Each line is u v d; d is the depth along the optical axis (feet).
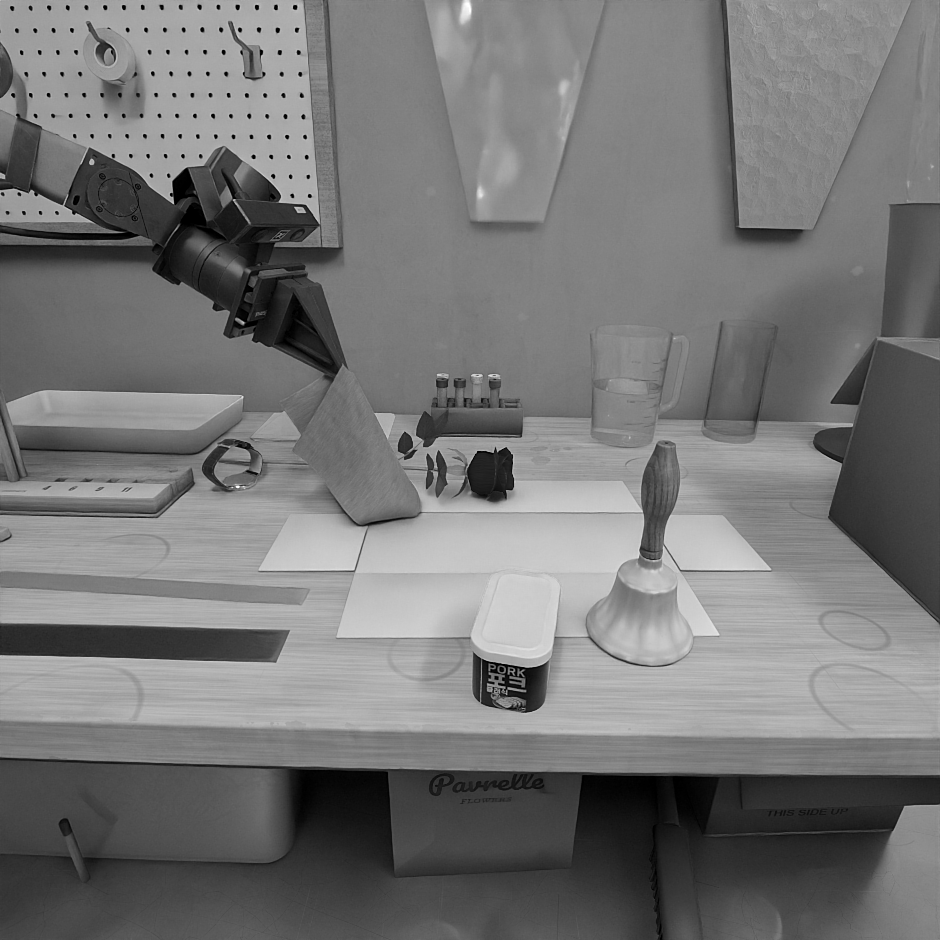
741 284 2.998
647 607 1.399
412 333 3.110
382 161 2.795
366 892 2.083
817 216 2.802
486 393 3.233
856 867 2.182
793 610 1.615
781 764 1.247
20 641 1.440
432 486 2.321
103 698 1.277
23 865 2.135
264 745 1.237
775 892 2.098
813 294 3.013
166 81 2.601
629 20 2.568
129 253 2.964
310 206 2.799
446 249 2.946
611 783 2.514
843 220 2.875
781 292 3.011
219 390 3.239
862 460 1.935
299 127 2.670
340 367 1.942
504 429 2.867
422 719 1.242
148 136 2.686
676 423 3.138
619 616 1.439
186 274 1.878
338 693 1.306
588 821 2.350
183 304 3.060
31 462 2.501
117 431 2.547
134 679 1.332
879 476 1.843
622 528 2.026
